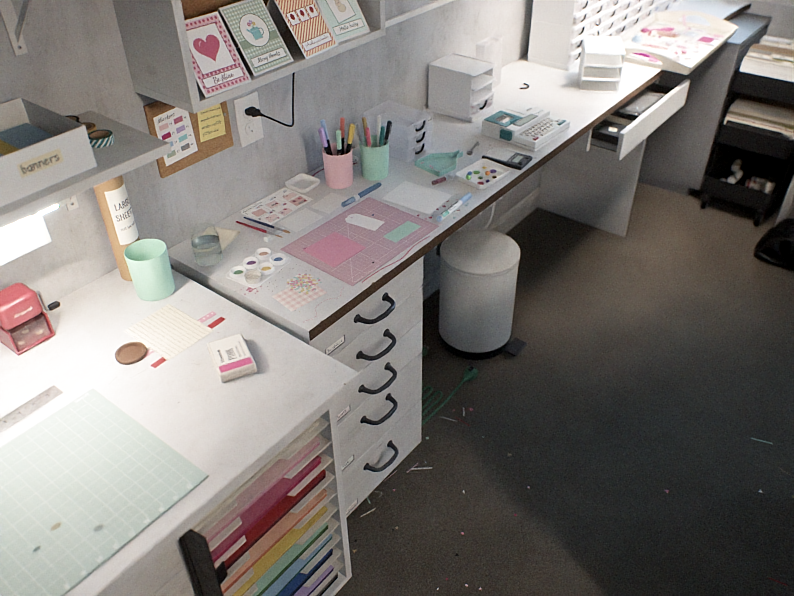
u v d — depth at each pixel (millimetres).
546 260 2844
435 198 1766
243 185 1718
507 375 2326
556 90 2316
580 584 1743
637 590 1728
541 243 2942
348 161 1777
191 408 1187
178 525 1008
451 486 1979
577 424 2154
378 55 1937
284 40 1572
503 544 1833
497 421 2168
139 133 1245
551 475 2005
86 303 1418
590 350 2417
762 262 2813
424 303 2634
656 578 1752
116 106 1375
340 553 1614
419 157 1949
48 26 1218
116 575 947
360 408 1684
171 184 1547
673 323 2524
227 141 1615
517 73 2442
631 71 2442
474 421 2169
